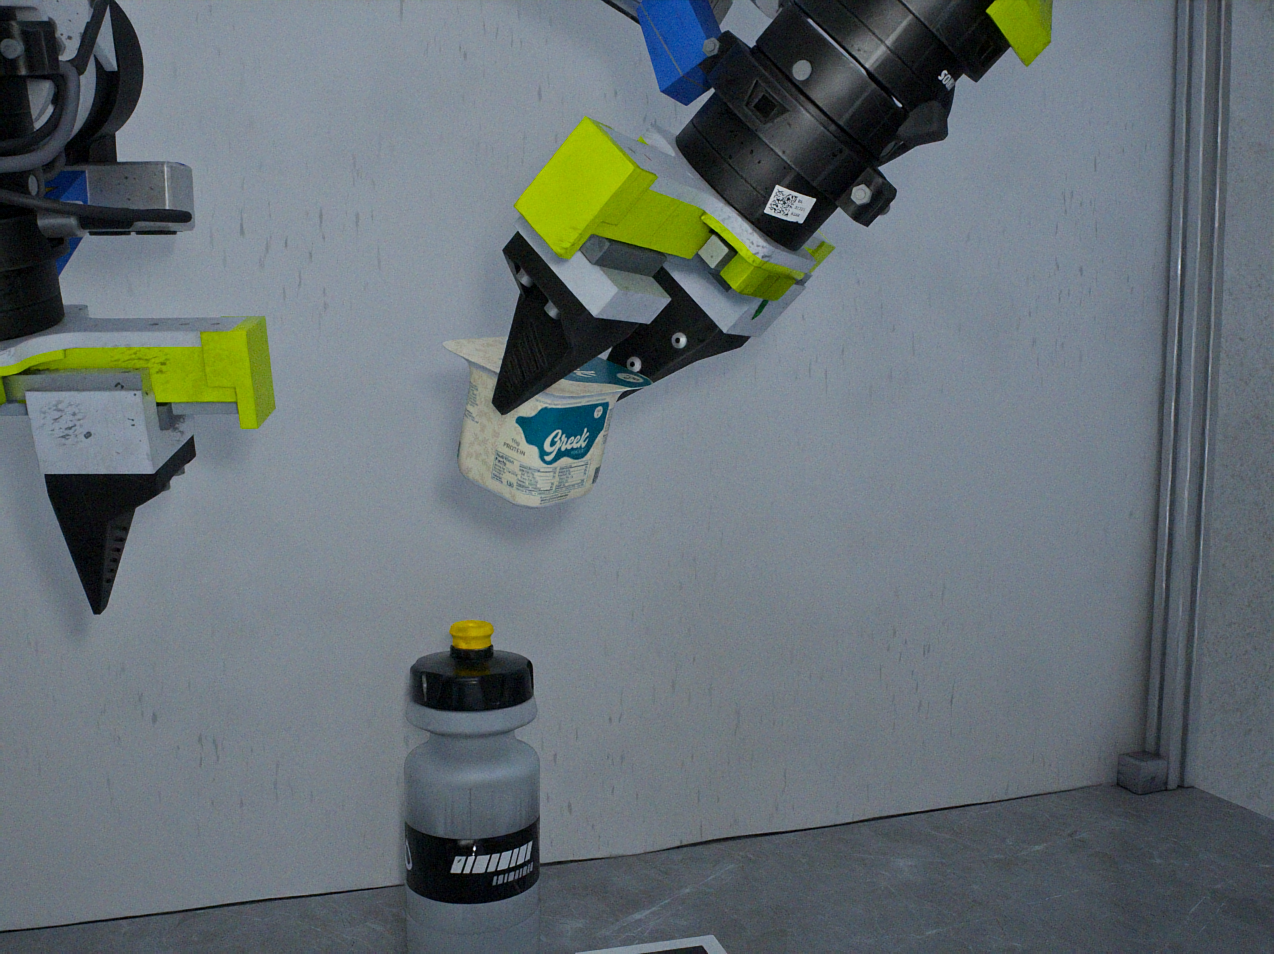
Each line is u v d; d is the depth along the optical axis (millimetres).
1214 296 904
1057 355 897
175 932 677
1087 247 897
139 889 696
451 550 742
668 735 809
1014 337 882
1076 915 712
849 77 342
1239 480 1066
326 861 734
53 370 356
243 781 714
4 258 336
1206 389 912
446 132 719
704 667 817
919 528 867
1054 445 903
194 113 669
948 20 330
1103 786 945
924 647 878
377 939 675
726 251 370
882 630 864
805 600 838
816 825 857
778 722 841
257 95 682
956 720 895
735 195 360
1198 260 895
